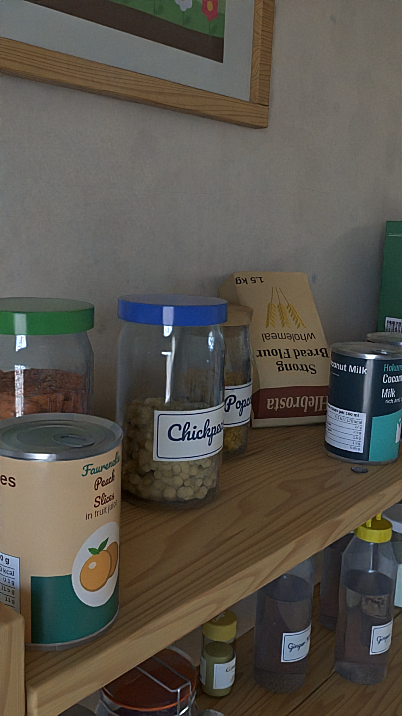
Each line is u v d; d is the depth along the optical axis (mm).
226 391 654
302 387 782
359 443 671
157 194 781
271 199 946
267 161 926
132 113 734
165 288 814
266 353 785
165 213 795
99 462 359
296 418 791
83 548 361
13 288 656
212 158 842
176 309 513
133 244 765
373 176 1153
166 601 417
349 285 1149
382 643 894
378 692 893
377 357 652
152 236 785
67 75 639
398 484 633
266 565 478
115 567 387
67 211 690
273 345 792
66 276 702
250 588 467
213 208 857
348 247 1126
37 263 672
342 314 1146
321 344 812
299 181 990
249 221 917
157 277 801
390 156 1187
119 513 388
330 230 1076
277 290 833
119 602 414
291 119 952
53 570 357
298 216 1002
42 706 338
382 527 882
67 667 353
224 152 857
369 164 1136
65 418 415
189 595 425
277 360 784
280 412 782
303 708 858
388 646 906
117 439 371
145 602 415
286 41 917
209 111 792
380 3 1083
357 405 665
